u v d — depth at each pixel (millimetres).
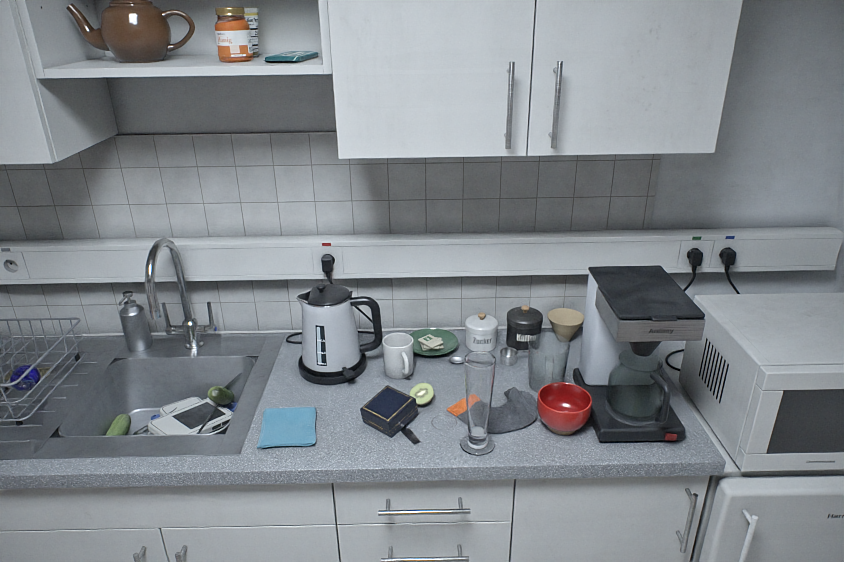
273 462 1328
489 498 1379
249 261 1688
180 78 1544
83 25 1312
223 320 1823
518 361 1679
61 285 1769
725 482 1346
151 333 1837
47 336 1834
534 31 1215
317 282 1775
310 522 1402
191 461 1334
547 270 1711
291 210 1683
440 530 1418
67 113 1364
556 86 1213
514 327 1700
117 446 1379
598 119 1282
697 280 1798
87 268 1691
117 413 1709
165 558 1444
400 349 1568
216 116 1584
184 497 1366
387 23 1199
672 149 1311
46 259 1678
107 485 1317
